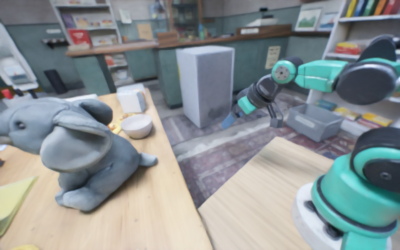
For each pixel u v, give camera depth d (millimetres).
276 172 438
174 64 2003
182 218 286
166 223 280
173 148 1579
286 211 346
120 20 3237
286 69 241
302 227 296
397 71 174
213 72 1575
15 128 231
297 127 1697
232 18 3741
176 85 2153
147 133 508
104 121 358
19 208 319
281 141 550
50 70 3113
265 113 2090
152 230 272
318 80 221
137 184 355
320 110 1695
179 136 1743
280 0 2538
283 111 2119
